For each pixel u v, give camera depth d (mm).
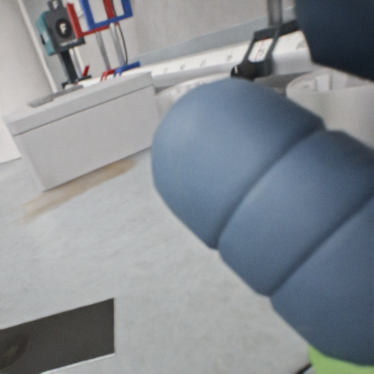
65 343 100
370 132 89
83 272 133
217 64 371
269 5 299
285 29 296
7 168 373
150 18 927
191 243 128
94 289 121
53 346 101
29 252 165
